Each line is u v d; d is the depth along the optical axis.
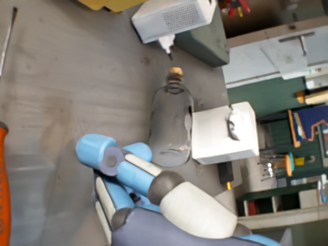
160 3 0.340
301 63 1.773
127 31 0.328
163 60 0.393
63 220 0.204
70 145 0.225
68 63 0.238
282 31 1.219
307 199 3.333
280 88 3.168
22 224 0.173
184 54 0.461
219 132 0.410
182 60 0.450
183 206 0.142
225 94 0.586
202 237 0.134
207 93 0.519
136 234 0.142
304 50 1.240
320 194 3.344
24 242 0.171
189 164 0.403
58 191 0.206
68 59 0.239
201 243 0.132
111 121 0.275
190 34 0.414
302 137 4.858
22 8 0.202
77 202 0.220
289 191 3.504
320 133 6.195
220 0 0.984
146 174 0.157
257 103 3.927
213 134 0.413
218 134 0.410
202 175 0.415
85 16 0.267
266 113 5.113
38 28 0.214
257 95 3.374
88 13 0.272
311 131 4.803
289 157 5.421
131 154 0.167
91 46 0.268
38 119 0.202
